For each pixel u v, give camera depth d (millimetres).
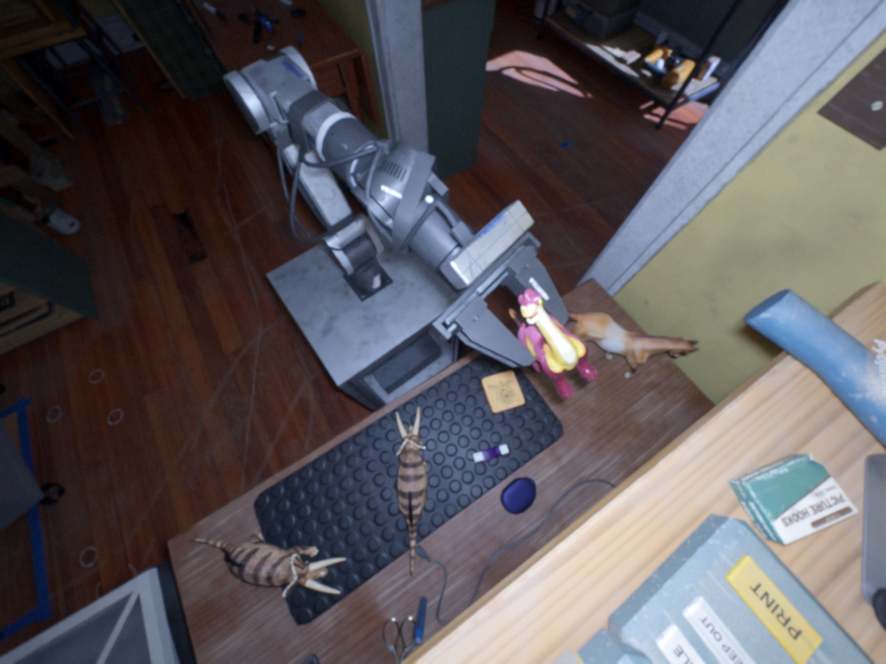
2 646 1058
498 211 1762
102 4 2180
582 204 1778
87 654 572
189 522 1193
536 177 1859
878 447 238
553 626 199
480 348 326
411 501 482
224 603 508
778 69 347
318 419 1335
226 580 520
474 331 305
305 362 1432
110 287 1589
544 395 633
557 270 1612
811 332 231
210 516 555
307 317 729
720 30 1550
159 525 1190
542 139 1982
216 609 505
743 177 435
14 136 1778
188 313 1530
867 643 195
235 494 1229
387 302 743
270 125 437
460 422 609
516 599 205
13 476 1135
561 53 2332
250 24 1150
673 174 493
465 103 1523
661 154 1925
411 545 499
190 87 2075
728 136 412
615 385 640
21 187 1639
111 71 1875
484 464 580
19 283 1237
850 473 232
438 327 297
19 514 1126
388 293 752
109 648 567
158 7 1752
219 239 1699
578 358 281
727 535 195
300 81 364
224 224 1738
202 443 1301
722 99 400
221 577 521
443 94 1423
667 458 237
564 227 1716
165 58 1914
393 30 1043
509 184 1839
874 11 279
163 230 1725
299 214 1762
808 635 171
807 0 309
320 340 707
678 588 184
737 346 562
